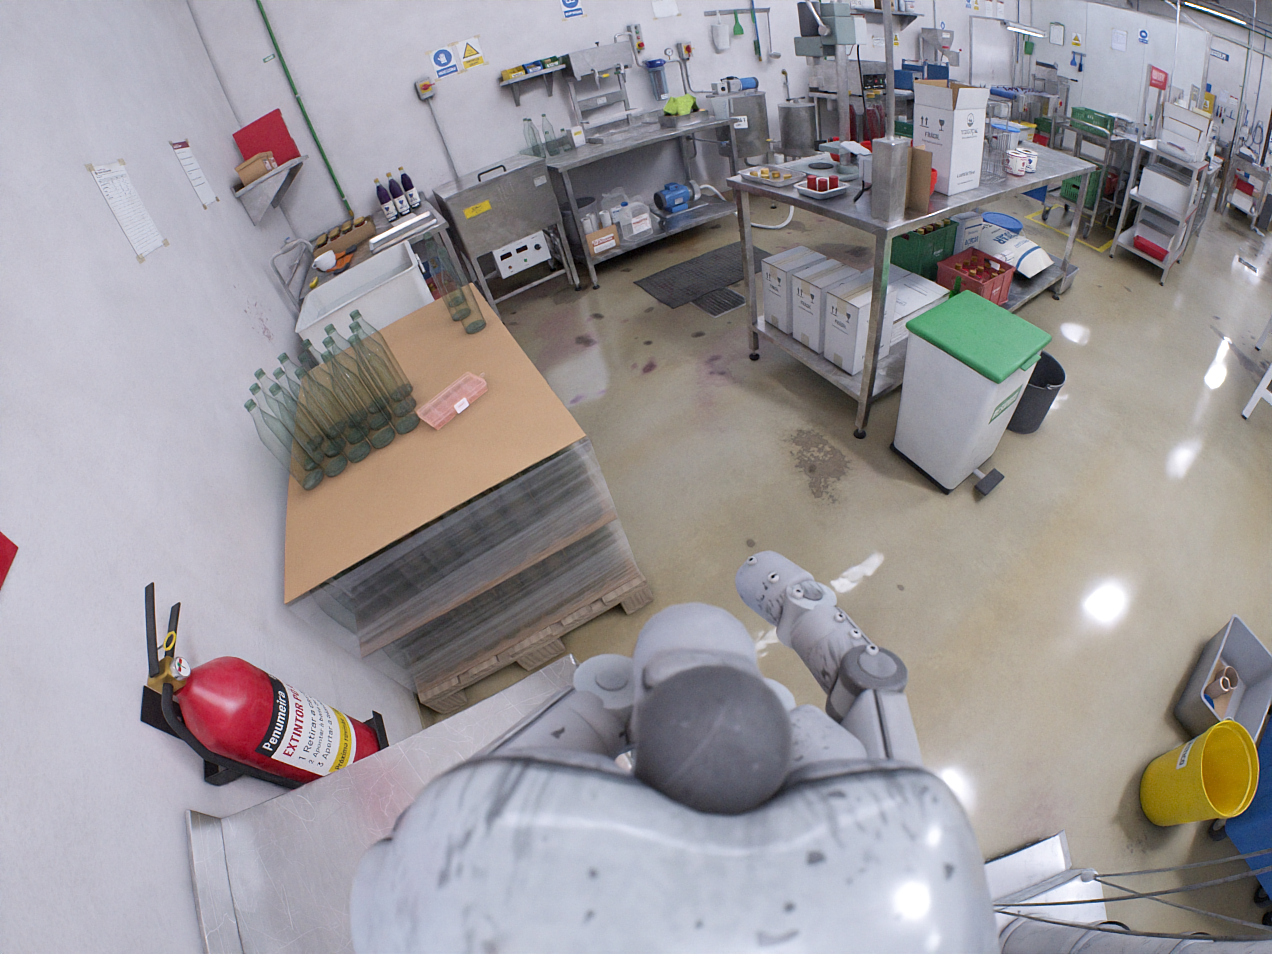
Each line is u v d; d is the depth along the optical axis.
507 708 0.522
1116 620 1.082
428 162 2.657
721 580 1.567
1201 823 0.568
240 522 0.941
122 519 0.555
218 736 0.463
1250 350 1.534
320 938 0.343
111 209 0.670
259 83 1.793
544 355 2.689
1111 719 0.909
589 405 2.302
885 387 1.706
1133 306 2.019
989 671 1.145
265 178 1.622
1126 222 2.791
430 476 1.065
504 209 2.575
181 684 0.446
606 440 2.117
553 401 1.145
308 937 0.343
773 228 3.270
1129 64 2.760
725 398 2.139
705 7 2.633
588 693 0.084
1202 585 1.001
